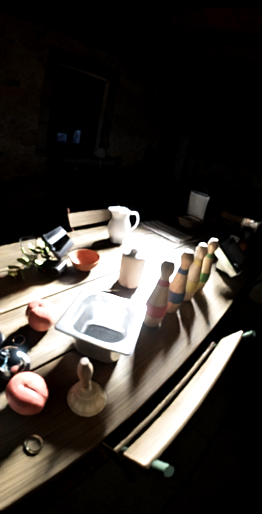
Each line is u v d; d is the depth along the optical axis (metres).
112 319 0.518
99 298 0.501
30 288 0.593
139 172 3.179
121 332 0.520
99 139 2.853
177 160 4.903
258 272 1.167
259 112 2.783
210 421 0.899
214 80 2.275
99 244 0.968
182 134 4.580
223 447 0.755
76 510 0.423
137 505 0.482
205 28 1.185
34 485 0.172
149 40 1.650
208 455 0.717
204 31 1.241
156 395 0.440
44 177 2.499
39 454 0.220
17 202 2.367
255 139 3.919
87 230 1.092
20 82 1.597
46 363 0.394
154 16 1.211
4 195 2.186
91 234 1.055
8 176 2.107
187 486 0.572
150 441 0.256
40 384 0.289
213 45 1.448
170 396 0.400
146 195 3.613
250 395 1.064
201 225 1.647
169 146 4.725
